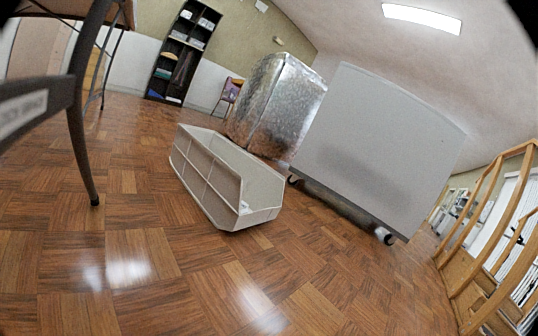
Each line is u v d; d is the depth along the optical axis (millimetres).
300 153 1095
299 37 3450
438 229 3631
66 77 67
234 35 2620
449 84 1833
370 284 515
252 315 288
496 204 1594
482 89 1145
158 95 2268
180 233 407
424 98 2964
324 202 1197
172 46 2089
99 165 446
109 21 571
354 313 367
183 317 227
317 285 435
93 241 242
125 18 524
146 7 1403
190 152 589
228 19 2333
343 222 995
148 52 1923
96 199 304
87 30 66
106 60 1537
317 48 3897
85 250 214
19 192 151
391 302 444
